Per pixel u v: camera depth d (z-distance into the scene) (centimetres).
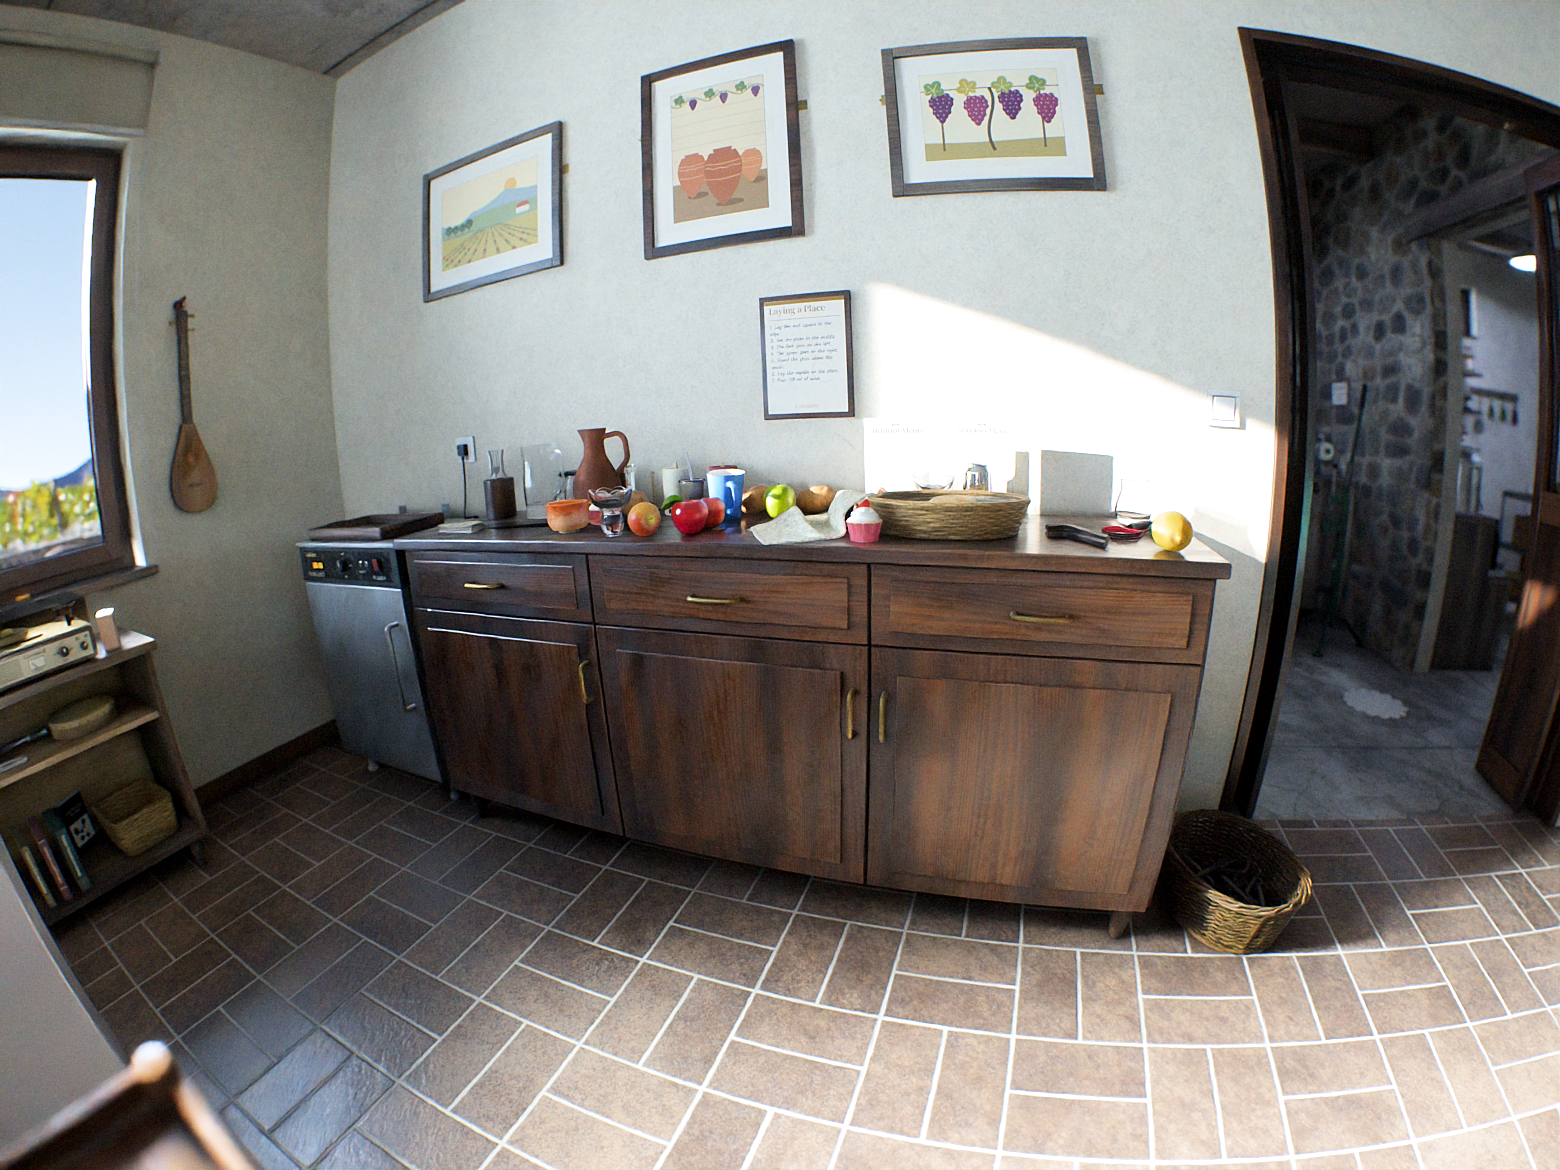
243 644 196.9
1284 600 144.5
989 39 122.4
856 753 131.4
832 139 144.8
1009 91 126.2
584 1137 87.7
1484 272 304.2
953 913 142.8
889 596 121.0
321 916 136.0
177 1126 20.6
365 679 189.3
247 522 196.6
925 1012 114.6
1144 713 108.8
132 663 140.0
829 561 122.0
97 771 137.3
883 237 148.0
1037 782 119.1
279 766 209.4
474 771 174.3
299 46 159.3
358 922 136.2
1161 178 120.9
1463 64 75.1
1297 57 99.8
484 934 137.7
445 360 202.4
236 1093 79.8
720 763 142.9
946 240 143.2
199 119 142.5
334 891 146.5
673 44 149.6
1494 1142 43.7
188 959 110.2
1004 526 120.2
